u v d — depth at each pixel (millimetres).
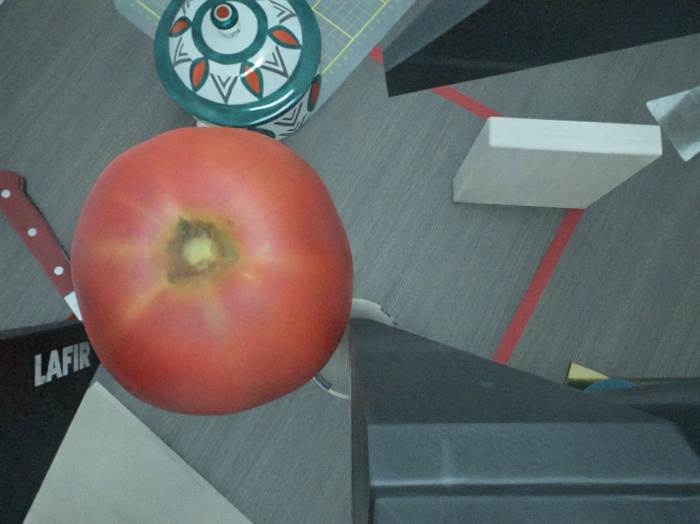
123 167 108
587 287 471
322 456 434
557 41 116
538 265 474
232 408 109
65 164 477
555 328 463
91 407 431
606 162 386
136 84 495
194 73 409
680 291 474
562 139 370
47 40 501
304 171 116
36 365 105
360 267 468
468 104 503
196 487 422
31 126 483
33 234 453
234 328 99
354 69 505
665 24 116
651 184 493
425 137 495
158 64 428
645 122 506
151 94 494
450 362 70
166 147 108
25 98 488
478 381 59
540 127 372
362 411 52
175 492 421
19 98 488
